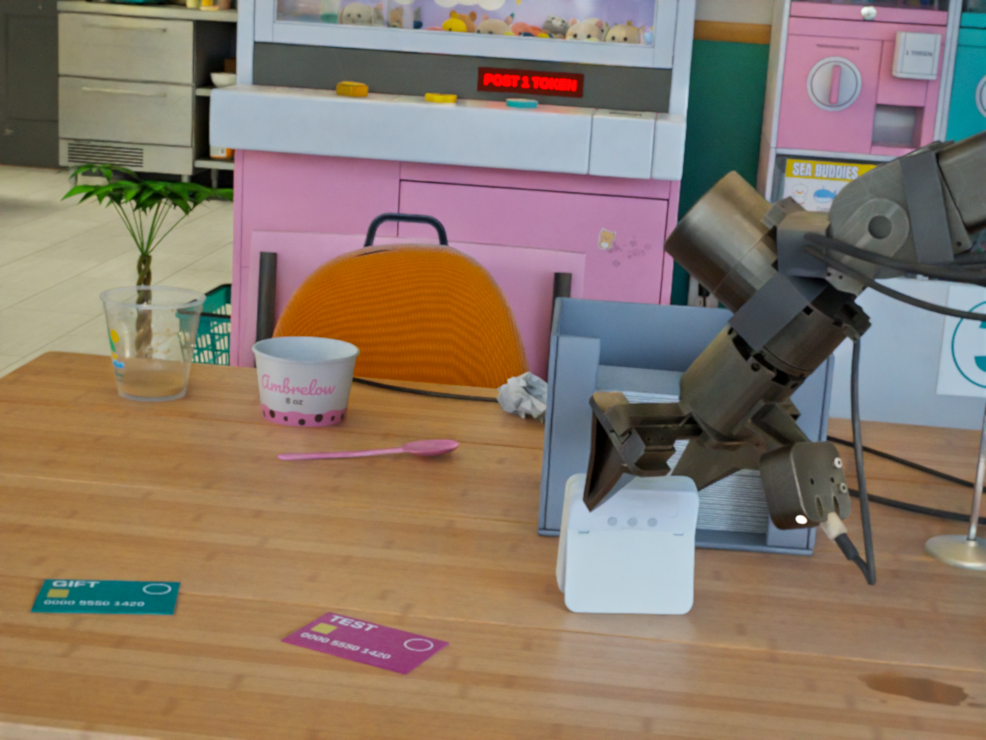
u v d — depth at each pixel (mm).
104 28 7656
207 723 865
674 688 944
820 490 943
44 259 6159
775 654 1002
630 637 1016
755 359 951
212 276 6031
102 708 875
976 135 885
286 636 983
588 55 3050
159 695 894
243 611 1017
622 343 1295
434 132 2934
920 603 1102
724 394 967
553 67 3062
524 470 1345
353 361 1446
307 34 3099
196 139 7804
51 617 990
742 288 937
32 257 6184
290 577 1079
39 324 5087
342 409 1453
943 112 3390
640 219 3109
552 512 1184
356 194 3158
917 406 1899
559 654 982
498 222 3140
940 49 3362
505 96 3084
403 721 881
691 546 1058
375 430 1435
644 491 1041
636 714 907
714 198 937
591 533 1051
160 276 5970
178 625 990
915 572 1162
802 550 1180
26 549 1099
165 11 7608
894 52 3367
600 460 1017
